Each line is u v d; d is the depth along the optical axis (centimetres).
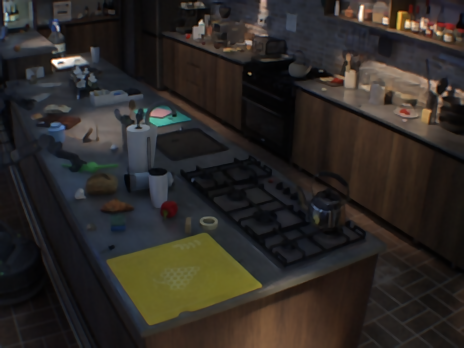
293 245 206.4
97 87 406.5
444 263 361.3
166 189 237.9
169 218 232.2
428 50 395.0
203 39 633.2
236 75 559.0
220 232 222.6
